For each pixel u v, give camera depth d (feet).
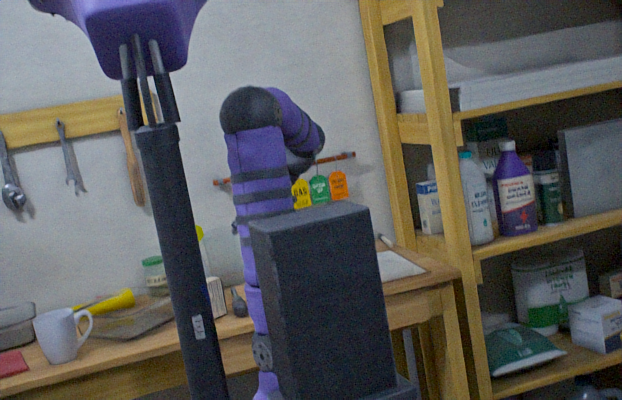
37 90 6.325
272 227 2.940
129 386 5.240
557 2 7.631
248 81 6.822
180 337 3.295
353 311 3.039
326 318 3.004
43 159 6.394
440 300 5.867
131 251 6.680
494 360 6.511
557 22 7.655
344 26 7.025
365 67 7.125
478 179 6.316
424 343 7.348
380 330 3.086
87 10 2.986
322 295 2.990
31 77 6.301
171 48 3.193
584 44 7.769
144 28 3.072
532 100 6.169
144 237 6.700
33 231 6.430
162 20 3.055
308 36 6.938
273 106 3.757
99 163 6.526
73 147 6.452
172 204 3.172
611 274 7.706
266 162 3.721
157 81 3.141
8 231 6.373
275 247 2.908
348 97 7.107
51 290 6.521
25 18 6.242
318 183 6.940
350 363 3.057
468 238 6.132
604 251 8.097
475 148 7.140
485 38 7.447
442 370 6.126
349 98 7.111
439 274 5.731
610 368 8.016
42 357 5.403
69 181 6.471
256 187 3.710
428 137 6.480
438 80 5.916
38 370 5.127
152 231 6.715
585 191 6.743
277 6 6.828
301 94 6.975
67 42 6.353
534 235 6.405
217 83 6.745
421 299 5.746
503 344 6.625
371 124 7.200
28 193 6.387
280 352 3.099
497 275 7.757
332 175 6.972
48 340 5.094
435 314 5.859
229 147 3.781
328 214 3.009
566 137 6.645
